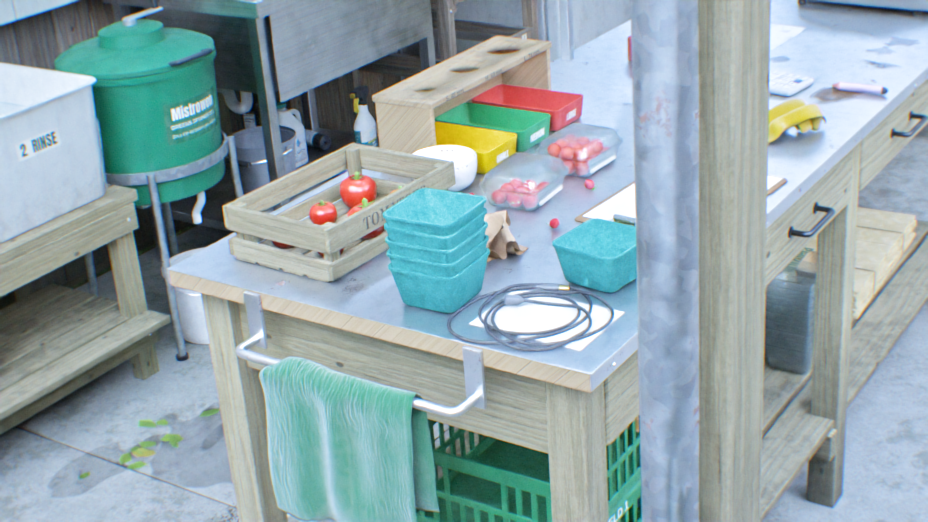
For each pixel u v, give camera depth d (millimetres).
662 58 1190
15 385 3311
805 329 3137
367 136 4540
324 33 3980
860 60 2904
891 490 2980
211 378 3672
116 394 3629
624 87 2848
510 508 2340
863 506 2935
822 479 2921
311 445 2021
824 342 2789
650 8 1175
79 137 3373
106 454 3355
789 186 2291
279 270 2128
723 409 1393
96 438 3428
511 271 2063
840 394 2827
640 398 1363
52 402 3398
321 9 3949
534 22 4960
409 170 2309
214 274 2132
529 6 4933
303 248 2182
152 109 3535
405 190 2164
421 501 1982
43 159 3293
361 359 2069
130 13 4270
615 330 1866
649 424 1355
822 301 2756
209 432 3416
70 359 3415
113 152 3583
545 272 2051
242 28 3834
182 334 3763
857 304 3240
